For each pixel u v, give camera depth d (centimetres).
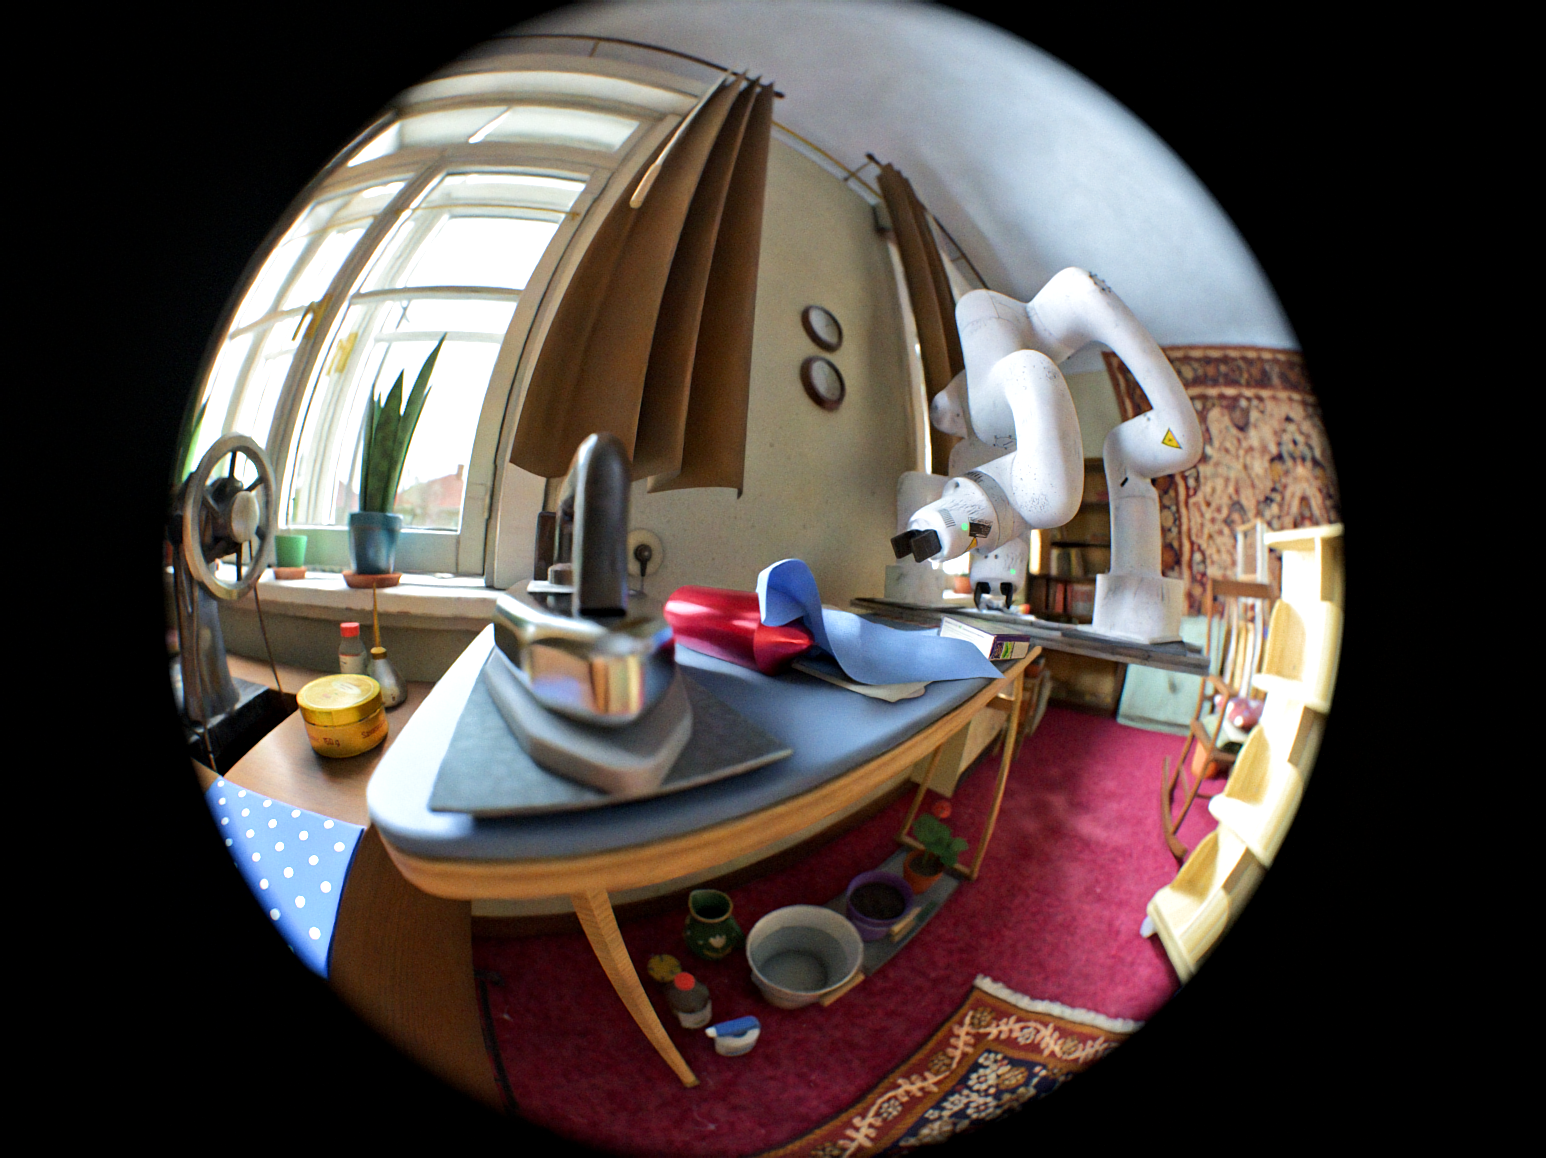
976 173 64.7
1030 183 51.9
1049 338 22.0
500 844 5.8
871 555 91.6
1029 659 36.7
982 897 54.2
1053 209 59.6
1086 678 177.6
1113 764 91.9
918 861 69.2
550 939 39.5
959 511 23.9
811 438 77.4
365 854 5.2
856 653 28.7
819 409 78.6
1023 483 21.3
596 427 30.0
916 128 50.1
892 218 79.4
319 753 8.0
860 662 27.3
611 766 8.1
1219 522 73.9
